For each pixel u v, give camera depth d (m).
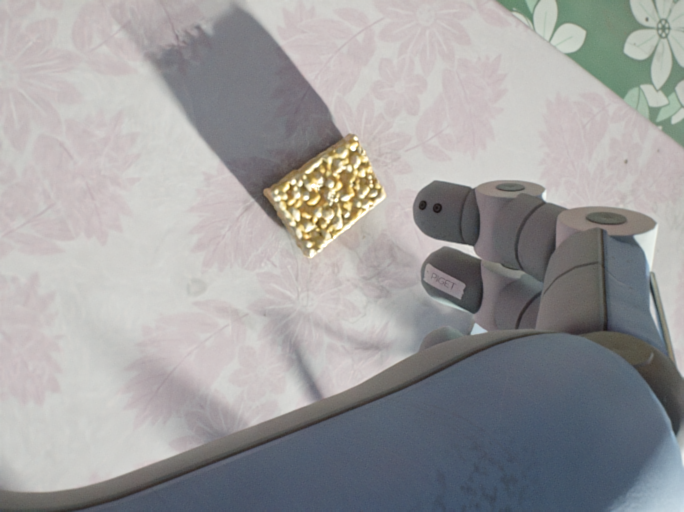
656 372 0.089
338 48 0.405
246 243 0.400
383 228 0.440
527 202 0.179
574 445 0.071
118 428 0.383
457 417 0.070
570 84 0.491
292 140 0.402
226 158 0.386
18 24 0.327
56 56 0.338
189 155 0.376
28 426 0.360
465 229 0.199
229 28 0.374
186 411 0.400
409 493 0.062
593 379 0.079
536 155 0.487
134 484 0.063
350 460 0.064
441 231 0.206
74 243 0.356
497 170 0.474
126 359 0.379
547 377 0.077
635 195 0.540
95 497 0.061
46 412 0.364
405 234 0.448
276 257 0.410
